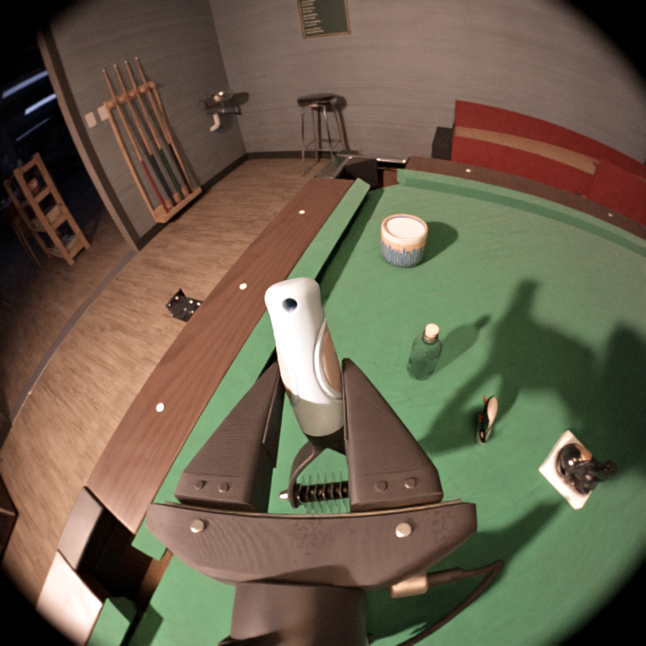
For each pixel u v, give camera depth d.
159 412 0.370
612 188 1.091
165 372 0.412
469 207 0.660
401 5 1.325
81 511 0.268
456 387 0.383
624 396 0.303
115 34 1.076
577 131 1.466
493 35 1.233
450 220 0.630
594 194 1.206
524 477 0.285
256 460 0.123
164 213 2.301
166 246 2.148
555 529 0.226
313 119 2.336
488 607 0.188
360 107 2.251
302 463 0.189
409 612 0.209
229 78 2.348
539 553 0.214
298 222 0.615
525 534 0.237
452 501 0.101
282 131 2.727
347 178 0.826
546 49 1.084
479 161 1.597
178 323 1.585
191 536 0.087
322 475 0.335
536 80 1.353
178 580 0.249
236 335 0.440
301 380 0.164
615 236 0.512
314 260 0.531
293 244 0.566
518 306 0.453
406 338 0.446
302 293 0.154
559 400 0.336
